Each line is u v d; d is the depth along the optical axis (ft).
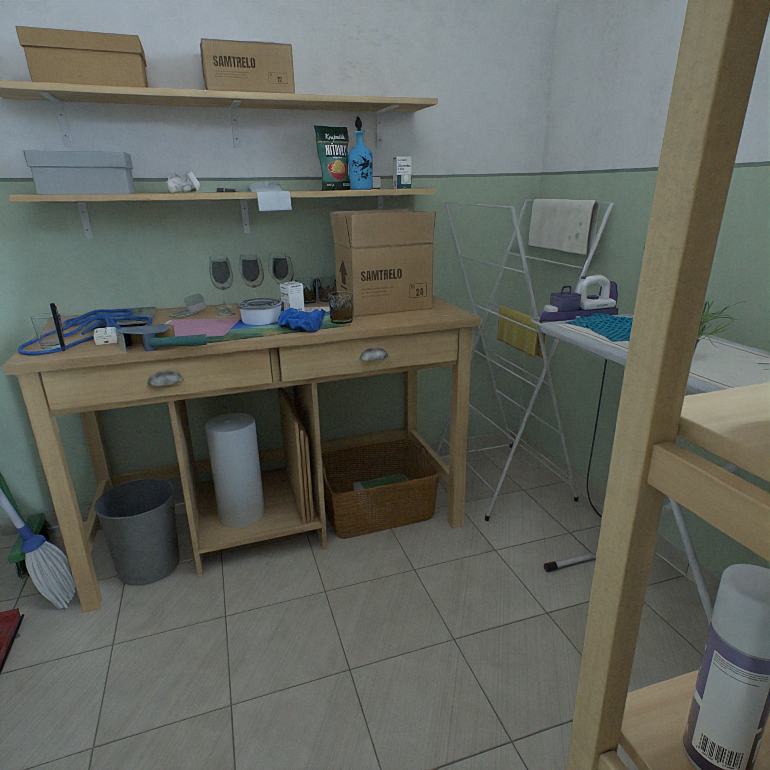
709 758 1.657
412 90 6.912
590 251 6.380
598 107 6.636
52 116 5.870
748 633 1.471
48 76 5.191
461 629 5.563
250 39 6.187
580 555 6.503
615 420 7.025
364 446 7.882
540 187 7.915
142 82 5.425
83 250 6.375
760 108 4.821
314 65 6.472
